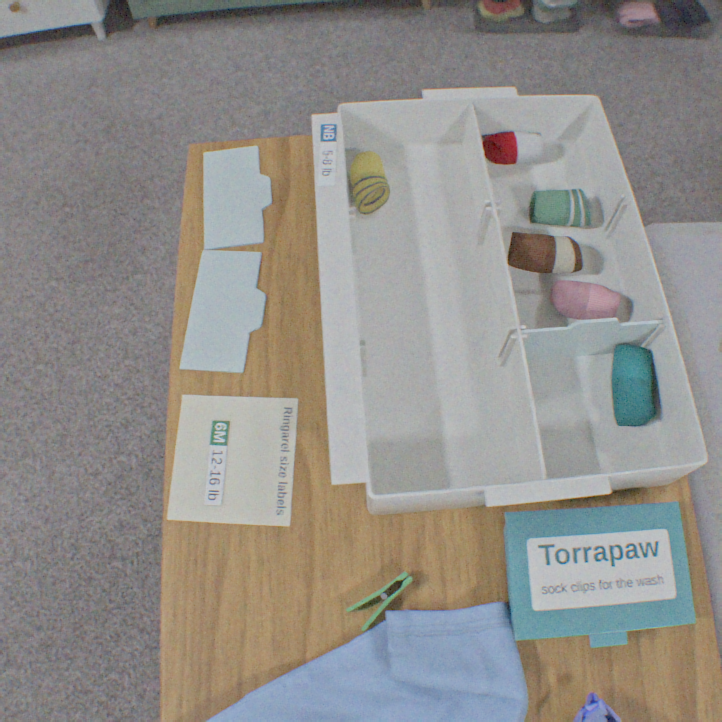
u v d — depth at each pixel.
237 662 0.462
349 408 0.471
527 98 0.594
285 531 0.502
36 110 1.689
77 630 1.148
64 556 1.205
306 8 1.826
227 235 0.611
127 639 1.143
